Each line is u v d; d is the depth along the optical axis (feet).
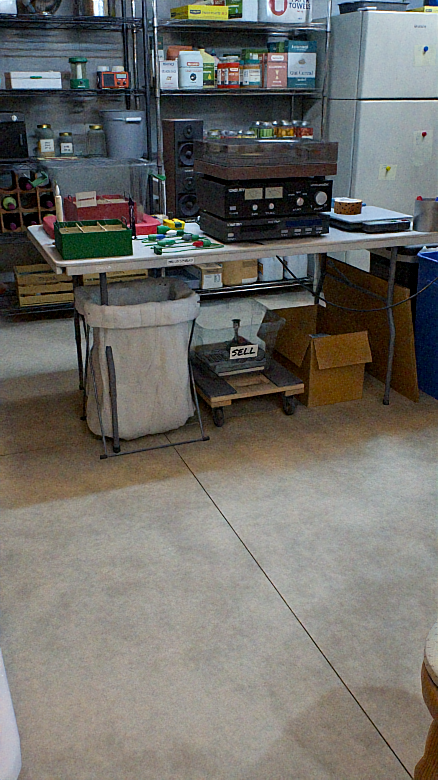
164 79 12.748
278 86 13.533
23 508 7.614
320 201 8.568
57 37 13.069
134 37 13.429
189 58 12.747
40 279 13.204
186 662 5.564
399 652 5.657
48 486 8.034
